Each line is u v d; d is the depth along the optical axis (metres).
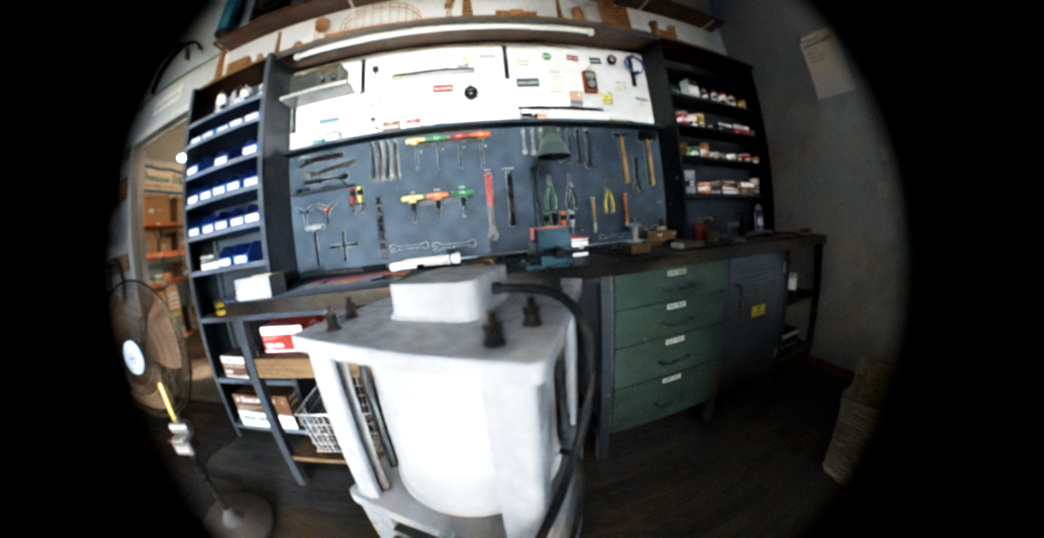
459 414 0.402
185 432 0.517
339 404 0.426
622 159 1.508
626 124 1.429
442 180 1.406
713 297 1.051
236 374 1.133
